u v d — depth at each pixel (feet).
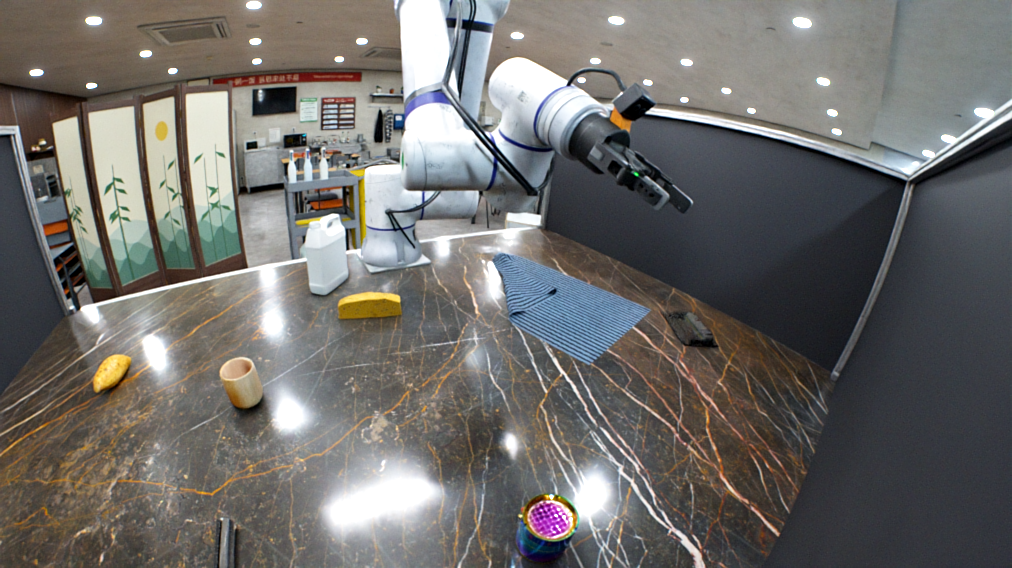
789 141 2.292
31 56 3.984
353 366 2.092
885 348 1.129
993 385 0.260
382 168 3.231
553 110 1.449
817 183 2.222
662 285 3.744
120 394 1.384
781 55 7.438
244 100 17.900
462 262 3.775
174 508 0.968
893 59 4.784
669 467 1.580
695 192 3.262
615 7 7.959
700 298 3.460
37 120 6.721
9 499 0.559
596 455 1.655
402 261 3.492
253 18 8.039
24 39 3.145
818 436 1.693
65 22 3.463
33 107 6.314
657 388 2.159
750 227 2.857
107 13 4.037
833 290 2.274
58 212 4.317
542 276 3.622
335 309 2.672
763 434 1.758
